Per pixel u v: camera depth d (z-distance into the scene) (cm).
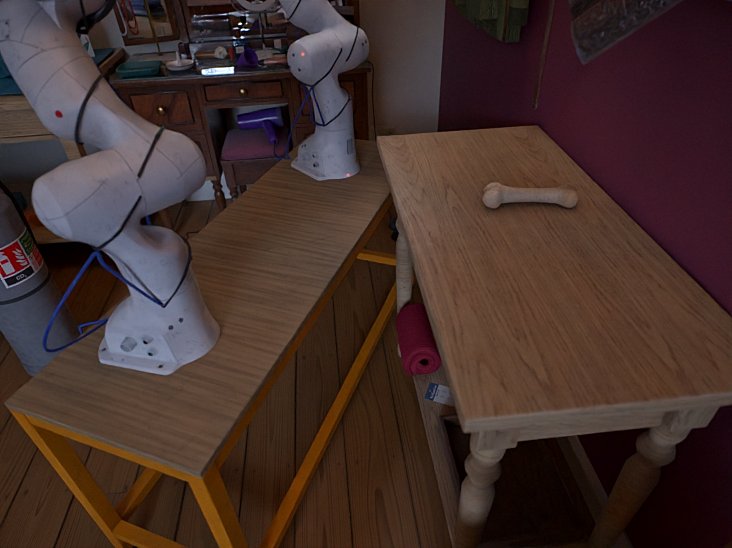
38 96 70.3
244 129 222.0
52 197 66.8
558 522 107.5
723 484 79.8
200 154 79.5
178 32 215.7
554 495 112.2
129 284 78.8
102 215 70.4
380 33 223.9
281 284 109.7
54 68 69.8
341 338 179.9
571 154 119.3
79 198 68.0
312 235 124.9
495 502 111.4
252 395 85.9
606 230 91.9
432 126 253.3
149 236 79.3
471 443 76.1
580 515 104.6
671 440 76.8
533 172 111.1
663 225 88.7
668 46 83.5
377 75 235.1
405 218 97.5
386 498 132.3
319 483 136.3
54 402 86.0
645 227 93.8
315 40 125.0
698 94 77.8
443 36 226.8
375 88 238.7
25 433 152.2
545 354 68.3
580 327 72.2
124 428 81.3
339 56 129.1
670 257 84.8
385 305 172.6
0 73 180.1
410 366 138.8
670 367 65.8
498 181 108.3
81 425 82.0
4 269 144.3
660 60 85.7
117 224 72.5
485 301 77.4
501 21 132.3
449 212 98.7
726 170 73.7
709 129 76.3
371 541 123.8
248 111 239.5
